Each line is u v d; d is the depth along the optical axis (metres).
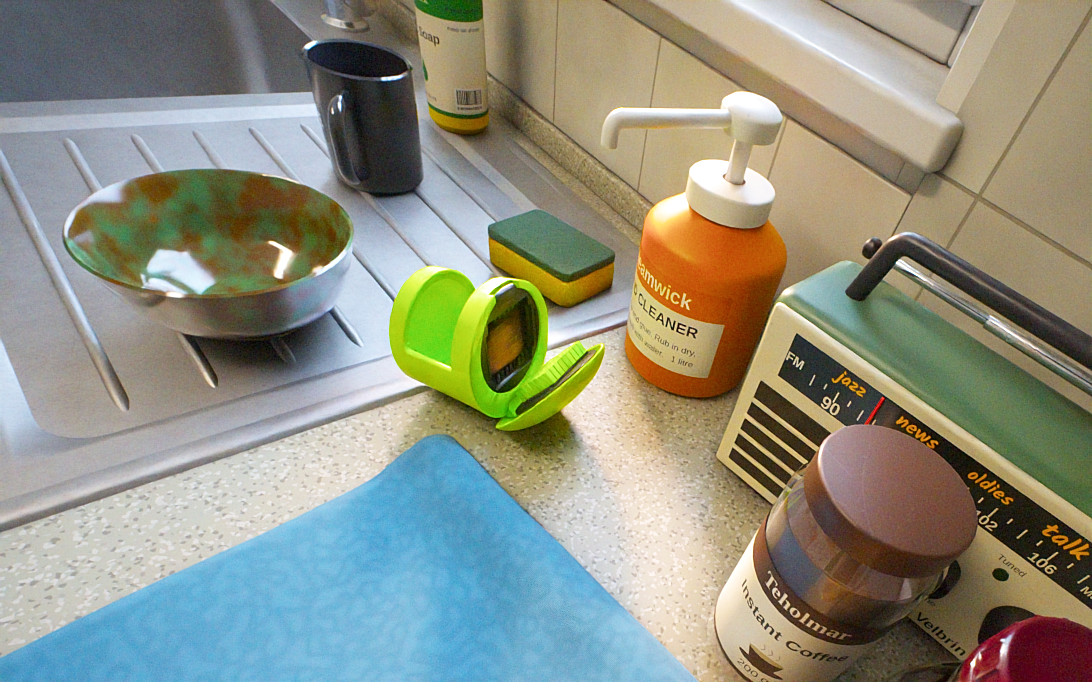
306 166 0.532
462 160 0.604
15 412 0.318
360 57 0.502
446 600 0.303
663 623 0.331
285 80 0.800
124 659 0.252
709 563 0.363
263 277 0.418
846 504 0.209
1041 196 0.335
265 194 0.408
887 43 0.432
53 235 0.408
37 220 0.413
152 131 0.510
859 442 0.234
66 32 0.701
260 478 0.327
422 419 0.380
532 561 0.314
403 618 0.293
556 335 0.456
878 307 0.317
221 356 0.378
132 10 0.724
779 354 0.322
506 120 0.676
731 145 0.474
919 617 0.351
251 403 0.354
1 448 0.301
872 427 0.242
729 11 0.406
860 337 0.296
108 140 0.488
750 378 0.345
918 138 0.353
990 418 0.277
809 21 0.416
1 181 0.429
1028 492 0.267
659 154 0.535
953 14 0.411
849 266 0.338
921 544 0.206
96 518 0.293
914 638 0.365
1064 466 0.267
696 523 0.380
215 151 0.511
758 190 0.368
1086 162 0.314
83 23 0.705
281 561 0.293
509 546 0.317
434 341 0.371
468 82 0.587
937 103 0.358
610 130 0.295
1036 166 0.331
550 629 0.299
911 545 0.205
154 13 0.738
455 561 0.316
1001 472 0.271
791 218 0.462
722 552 0.370
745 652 0.283
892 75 0.375
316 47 0.475
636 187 0.576
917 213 0.390
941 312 0.407
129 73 0.756
